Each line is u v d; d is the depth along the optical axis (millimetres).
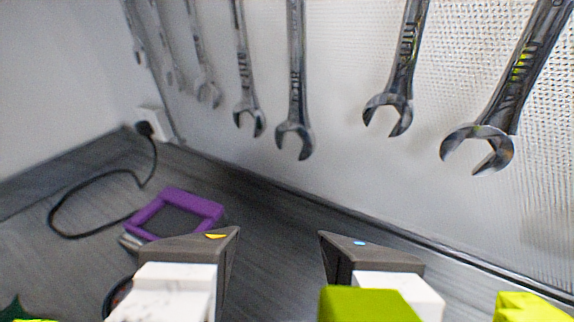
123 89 654
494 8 187
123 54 556
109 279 451
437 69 228
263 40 313
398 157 300
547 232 269
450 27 219
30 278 464
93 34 580
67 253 504
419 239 350
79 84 664
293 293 407
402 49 199
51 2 568
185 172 691
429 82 238
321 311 61
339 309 55
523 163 245
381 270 82
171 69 381
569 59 180
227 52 378
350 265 84
